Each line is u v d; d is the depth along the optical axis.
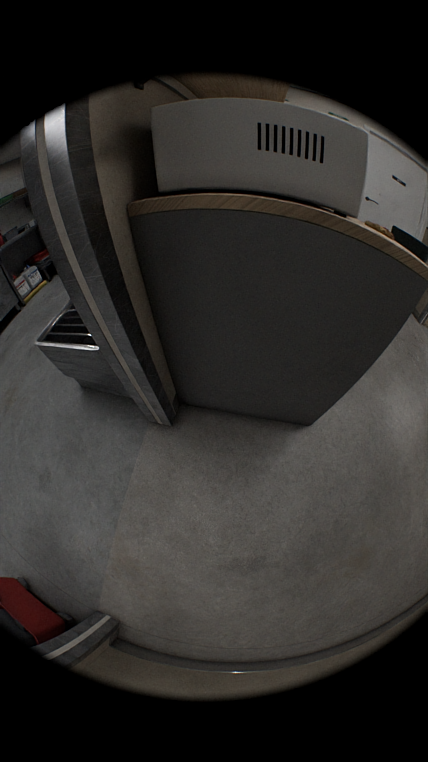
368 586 0.299
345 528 0.507
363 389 0.842
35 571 0.361
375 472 0.610
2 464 0.647
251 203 0.196
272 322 0.386
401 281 0.195
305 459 0.688
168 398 0.688
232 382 0.616
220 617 0.354
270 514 0.587
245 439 0.749
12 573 0.288
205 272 0.323
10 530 0.451
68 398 0.873
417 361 0.947
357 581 0.341
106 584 0.417
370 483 0.588
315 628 0.234
